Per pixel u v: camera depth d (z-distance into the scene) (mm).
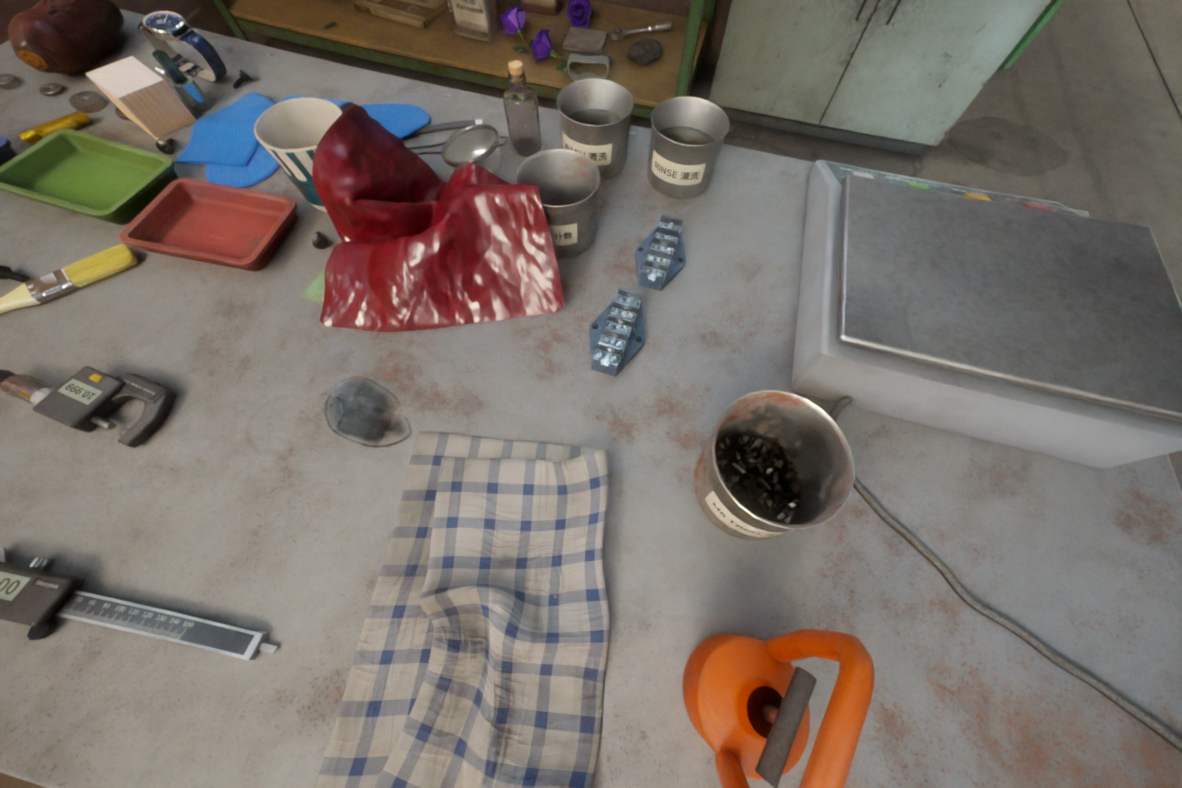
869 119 1706
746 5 1511
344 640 328
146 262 479
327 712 310
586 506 369
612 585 350
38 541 355
